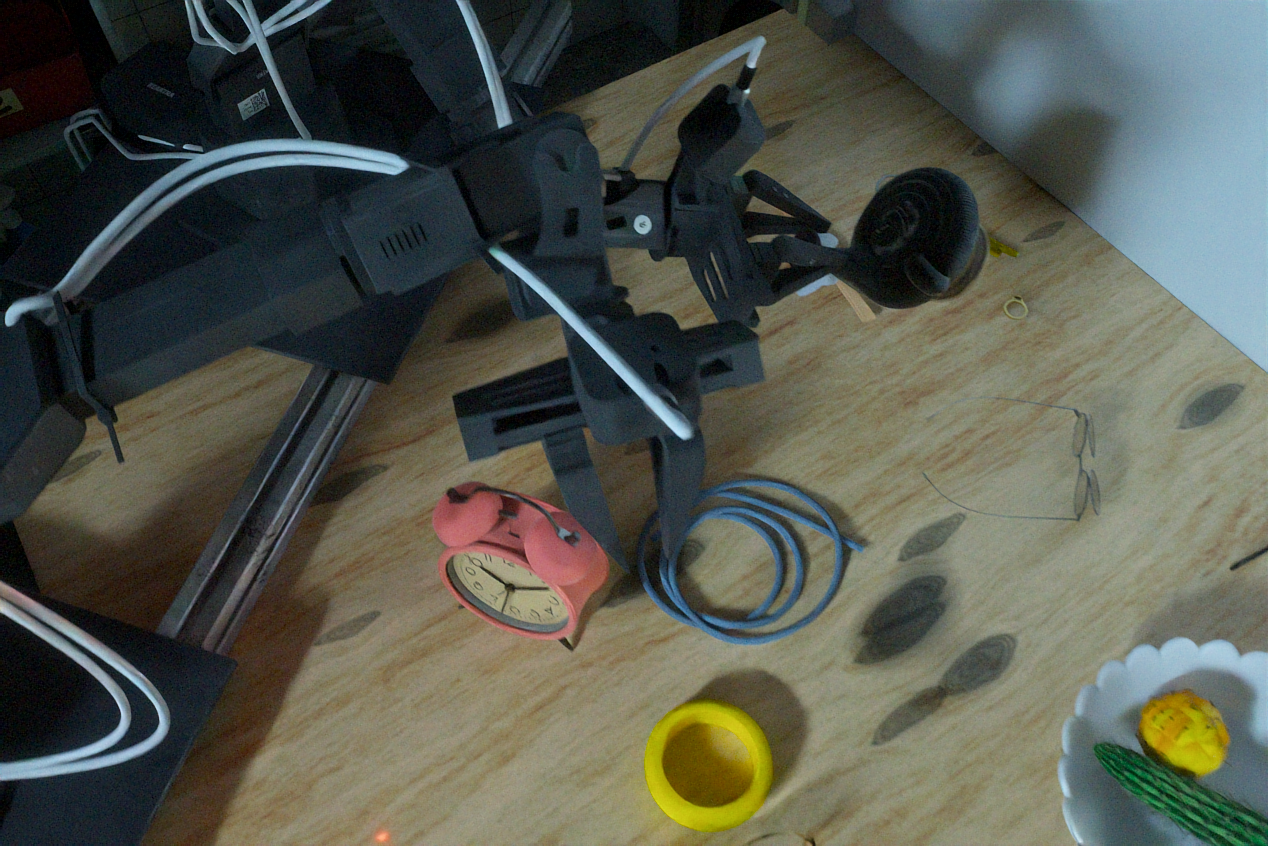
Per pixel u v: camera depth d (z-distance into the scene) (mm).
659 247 737
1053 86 996
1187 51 862
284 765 749
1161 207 956
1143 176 957
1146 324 972
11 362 449
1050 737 763
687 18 2000
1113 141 967
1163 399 926
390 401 921
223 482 875
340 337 900
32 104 1691
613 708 773
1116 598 823
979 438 903
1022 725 768
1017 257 1016
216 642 771
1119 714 749
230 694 777
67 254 950
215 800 736
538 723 767
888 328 968
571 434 514
